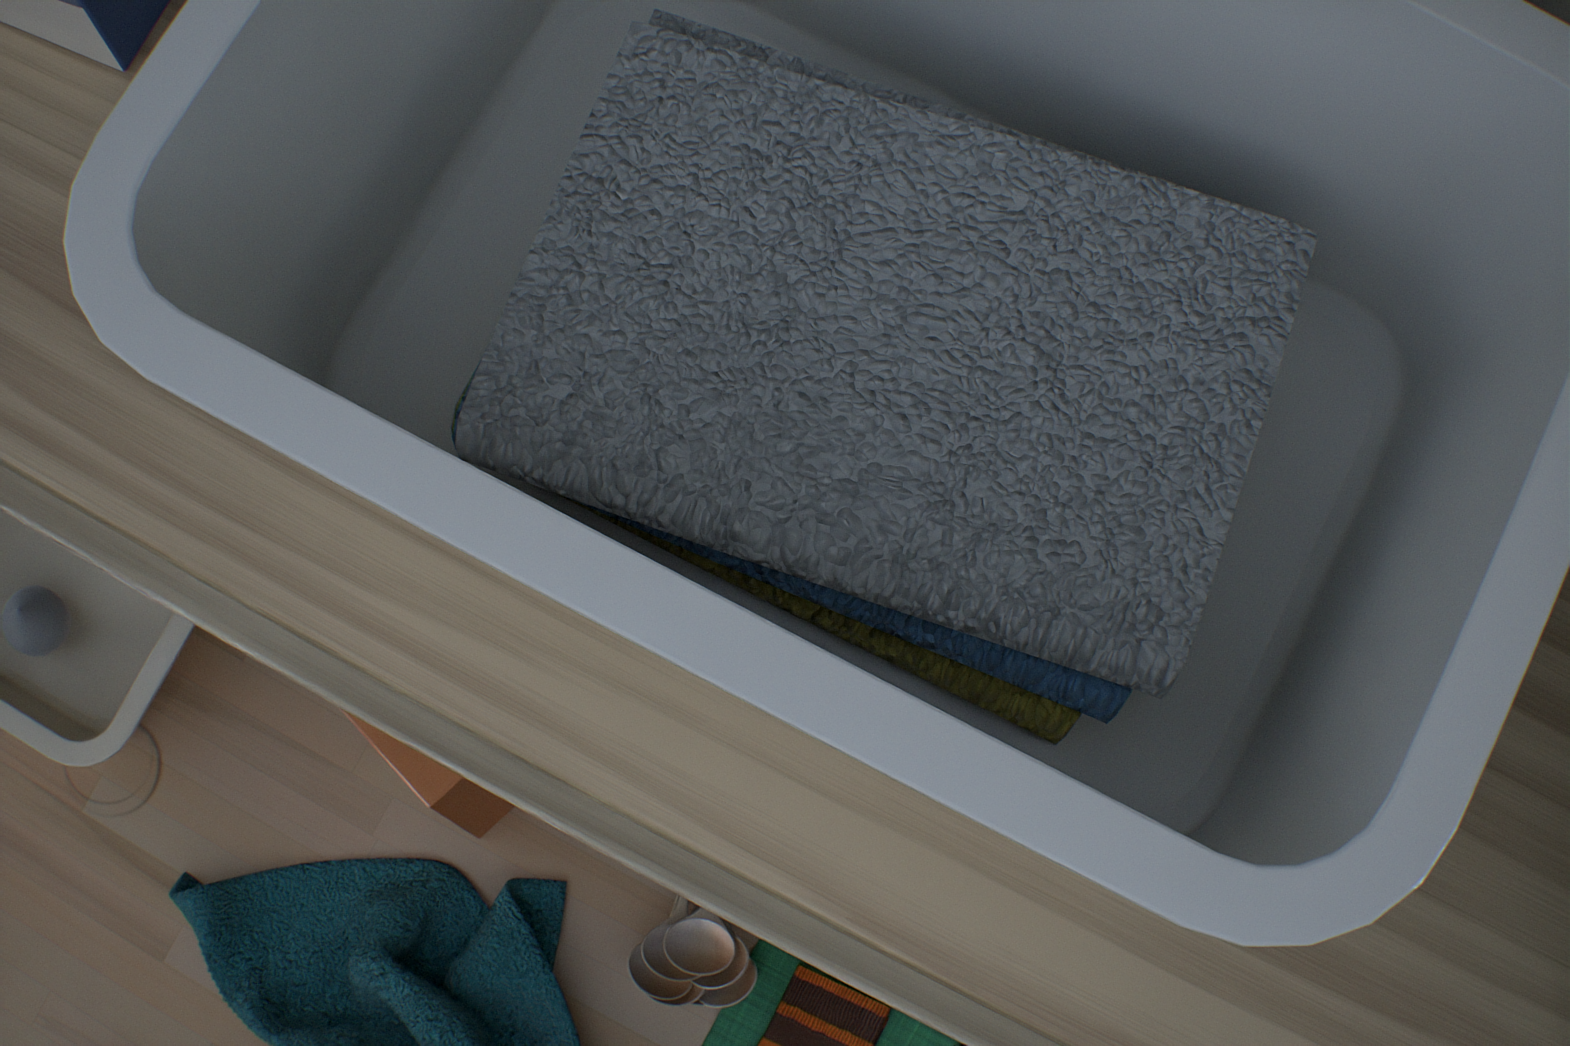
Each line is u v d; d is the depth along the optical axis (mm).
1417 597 442
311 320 530
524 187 565
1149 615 467
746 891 858
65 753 1241
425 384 551
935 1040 1266
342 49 477
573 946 1282
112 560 893
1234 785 516
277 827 1300
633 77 502
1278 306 486
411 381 551
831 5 555
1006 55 535
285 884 1284
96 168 422
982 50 539
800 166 499
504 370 480
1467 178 478
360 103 499
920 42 550
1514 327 473
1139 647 465
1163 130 529
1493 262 490
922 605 472
